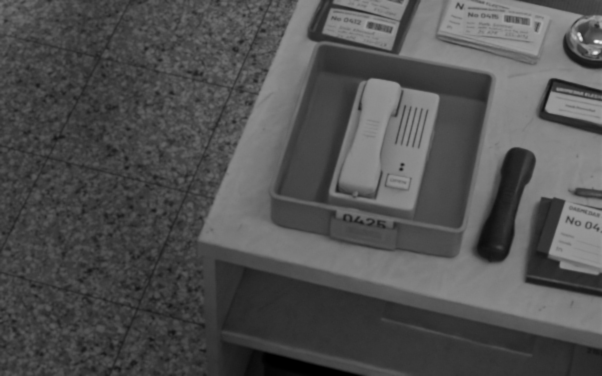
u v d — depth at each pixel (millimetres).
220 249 1946
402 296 1940
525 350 2151
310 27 2207
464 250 1987
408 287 1935
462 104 2159
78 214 3079
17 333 2862
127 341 2886
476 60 2226
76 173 3151
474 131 2127
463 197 2044
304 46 2204
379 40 2222
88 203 3102
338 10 2255
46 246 3013
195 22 3496
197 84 3366
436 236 1944
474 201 2045
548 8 2320
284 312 2149
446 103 2157
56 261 2991
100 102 3294
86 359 2844
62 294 2939
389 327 2154
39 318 2893
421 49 2228
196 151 3235
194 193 3156
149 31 3459
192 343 2903
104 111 3278
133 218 3091
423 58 2216
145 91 3333
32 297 2924
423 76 2146
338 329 2141
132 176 3166
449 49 2235
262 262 1947
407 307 2177
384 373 2102
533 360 2145
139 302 2952
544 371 2135
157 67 3386
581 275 1961
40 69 3337
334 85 2155
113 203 3110
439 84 2153
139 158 3201
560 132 2149
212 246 1945
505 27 2251
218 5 3543
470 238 2001
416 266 1959
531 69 2227
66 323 2894
